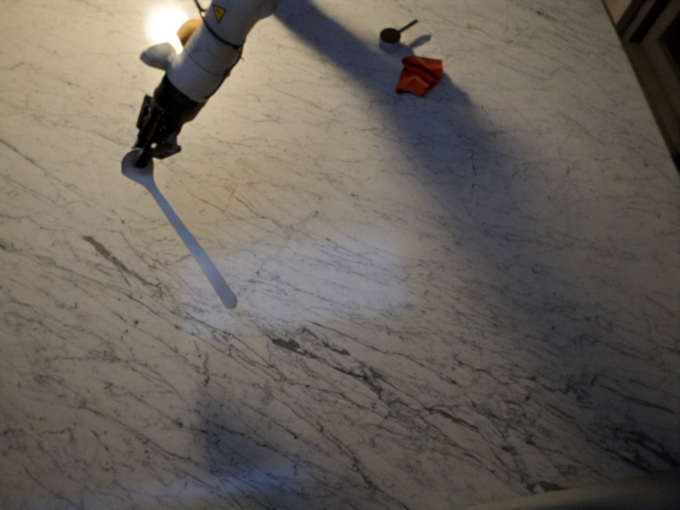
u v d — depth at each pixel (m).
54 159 1.060
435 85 1.130
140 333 0.930
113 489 0.834
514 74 1.153
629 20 2.069
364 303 0.955
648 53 2.085
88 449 0.856
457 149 1.078
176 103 0.765
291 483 0.842
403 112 1.111
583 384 0.905
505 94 1.132
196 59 0.732
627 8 2.002
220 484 0.840
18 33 1.185
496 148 1.080
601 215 1.026
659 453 0.863
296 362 0.914
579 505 0.669
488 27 1.203
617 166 1.068
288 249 0.992
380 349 0.924
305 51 1.169
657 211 1.031
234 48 0.721
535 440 0.870
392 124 1.099
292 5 1.221
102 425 0.871
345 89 1.131
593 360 0.920
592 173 1.061
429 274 0.977
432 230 1.010
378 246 0.996
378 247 0.996
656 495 0.642
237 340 0.927
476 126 1.100
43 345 0.919
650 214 1.029
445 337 0.933
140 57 0.728
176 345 0.923
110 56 1.160
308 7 1.219
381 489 0.840
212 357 0.916
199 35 0.720
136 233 1.001
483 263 0.986
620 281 0.976
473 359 0.919
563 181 1.054
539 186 1.049
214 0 0.686
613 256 0.994
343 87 1.133
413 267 0.982
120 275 0.969
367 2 1.227
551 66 1.163
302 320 0.942
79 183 1.040
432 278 0.974
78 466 0.846
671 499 0.599
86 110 1.105
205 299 0.954
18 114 1.101
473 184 1.048
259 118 1.101
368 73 1.148
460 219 1.019
